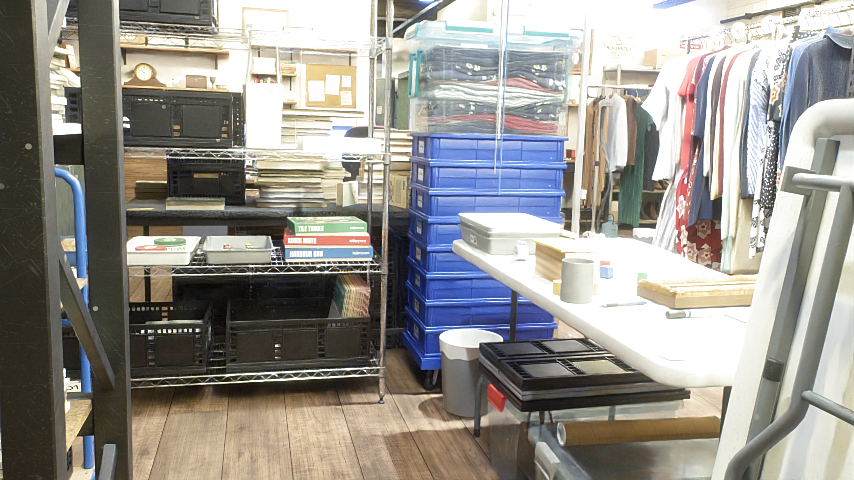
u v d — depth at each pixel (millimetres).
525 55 3083
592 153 7137
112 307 1362
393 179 3781
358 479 2394
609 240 2844
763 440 1067
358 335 3014
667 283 1883
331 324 2985
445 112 3043
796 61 3490
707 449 2711
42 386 885
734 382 1219
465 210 3100
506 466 2519
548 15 8658
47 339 878
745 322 1632
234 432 2728
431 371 3244
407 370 3484
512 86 3149
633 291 1926
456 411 2951
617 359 2375
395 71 13976
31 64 830
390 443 2673
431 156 3040
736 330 1561
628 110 6972
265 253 2875
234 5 7828
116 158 1325
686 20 9082
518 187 3140
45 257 865
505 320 3219
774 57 3645
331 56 8143
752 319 1199
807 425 1087
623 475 2360
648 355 1374
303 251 2946
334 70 8163
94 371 1293
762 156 3703
